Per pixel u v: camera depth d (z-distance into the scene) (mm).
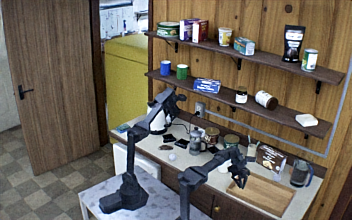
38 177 3074
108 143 3748
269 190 1714
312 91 1706
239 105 1854
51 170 3200
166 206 1684
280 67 1577
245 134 2147
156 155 2038
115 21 4712
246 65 1957
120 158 2316
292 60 1629
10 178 3014
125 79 3168
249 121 2090
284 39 1603
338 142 1685
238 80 2037
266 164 1911
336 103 1625
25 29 2489
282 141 1940
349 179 1682
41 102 2856
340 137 1667
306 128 1610
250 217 1644
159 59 2467
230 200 1675
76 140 3317
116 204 1630
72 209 2693
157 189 1815
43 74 2773
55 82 2896
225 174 1867
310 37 1608
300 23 1623
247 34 1875
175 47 2303
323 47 1576
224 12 1929
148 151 2077
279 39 1742
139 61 2948
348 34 1454
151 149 2100
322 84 1653
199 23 1886
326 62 1594
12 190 2847
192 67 2266
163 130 2299
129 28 4991
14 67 2538
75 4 2747
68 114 3131
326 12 1496
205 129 2190
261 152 1919
